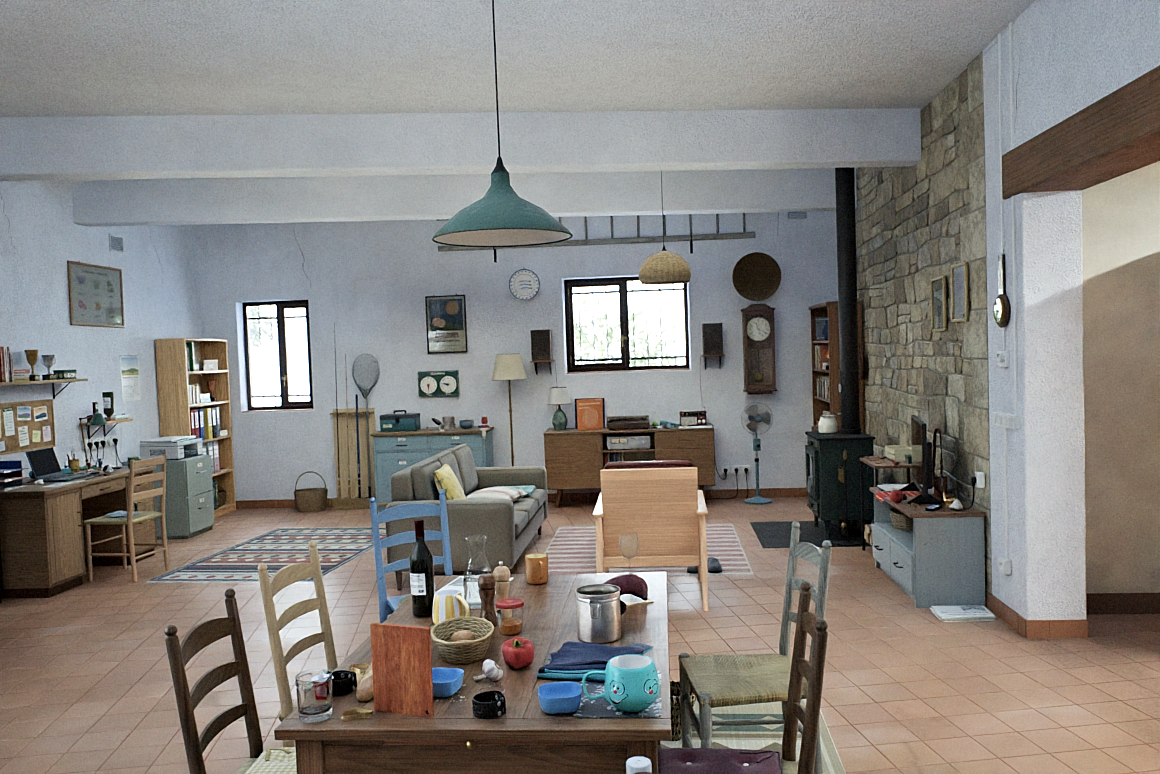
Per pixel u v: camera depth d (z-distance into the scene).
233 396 9.949
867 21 4.624
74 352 7.770
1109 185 5.012
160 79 5.148
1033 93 4.481
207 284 9.915
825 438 7.256
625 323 9.705
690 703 3.325
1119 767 3.305
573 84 5.525
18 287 7.115
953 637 4.818
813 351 9.367
